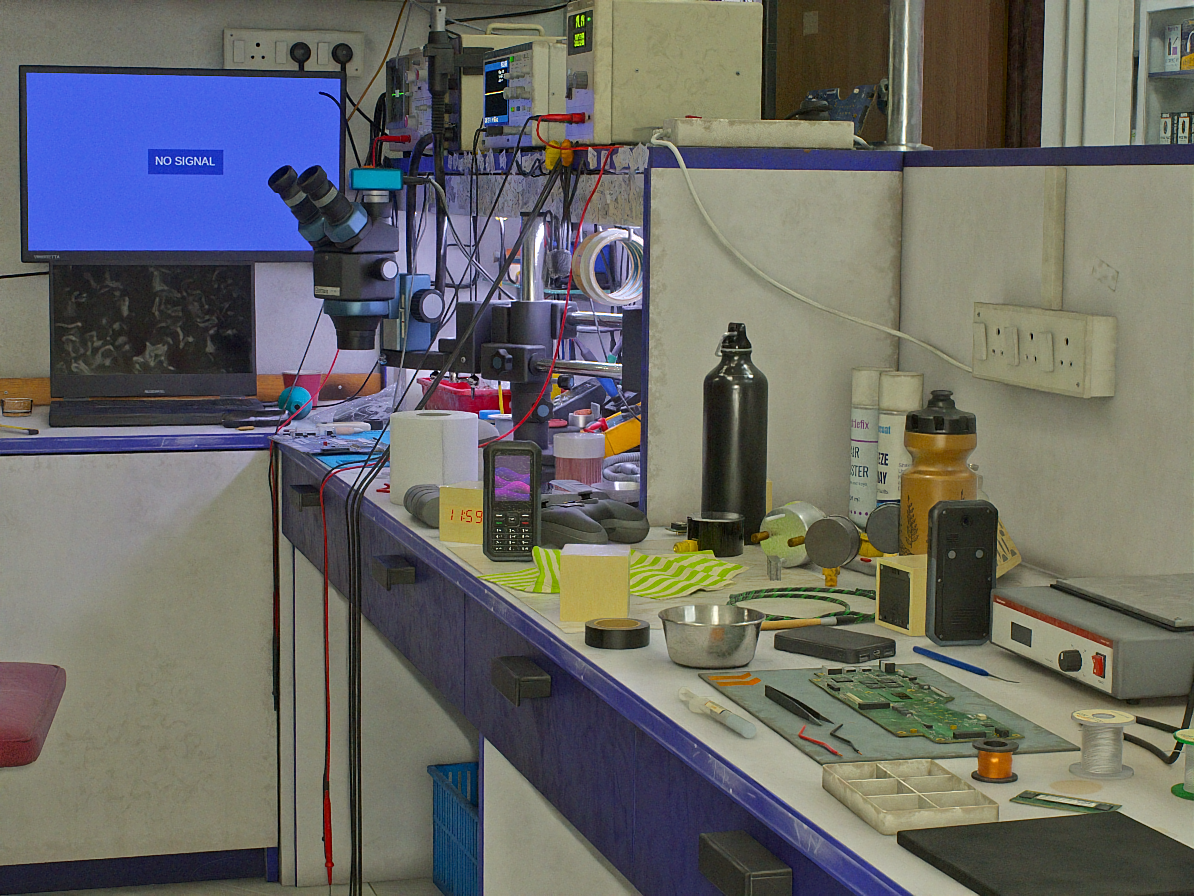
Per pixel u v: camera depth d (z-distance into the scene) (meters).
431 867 3.817
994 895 1.281
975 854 1.351
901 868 1.352
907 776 1.546
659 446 2.689
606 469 3.137
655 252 2.660
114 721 3.659
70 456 3.591
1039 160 2.401
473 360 3.088
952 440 2.151
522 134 2.998
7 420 3.819
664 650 1.982
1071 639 1.835
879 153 2.724
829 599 2.210
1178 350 2.139
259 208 4.088
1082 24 4.567
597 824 1.944
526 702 2.170
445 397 3.800
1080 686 1.853
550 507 2.484
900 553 2.193
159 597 3.656
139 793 3.683
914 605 2.049
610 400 3.497
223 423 3.729
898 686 1.819
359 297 3.077
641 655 1.960
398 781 3.784
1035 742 1.651
